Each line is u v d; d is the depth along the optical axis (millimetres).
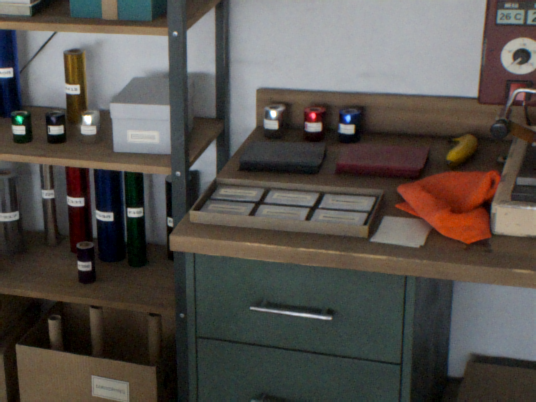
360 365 2647
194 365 2804
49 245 3493
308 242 2569
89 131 3125
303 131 3081
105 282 3270
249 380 2765
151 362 3439
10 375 3494
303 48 3105
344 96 3077
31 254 3455
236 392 2790
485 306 3193
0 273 3363
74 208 3376
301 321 2658
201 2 2995
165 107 2987
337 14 3041
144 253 3324
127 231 3306
